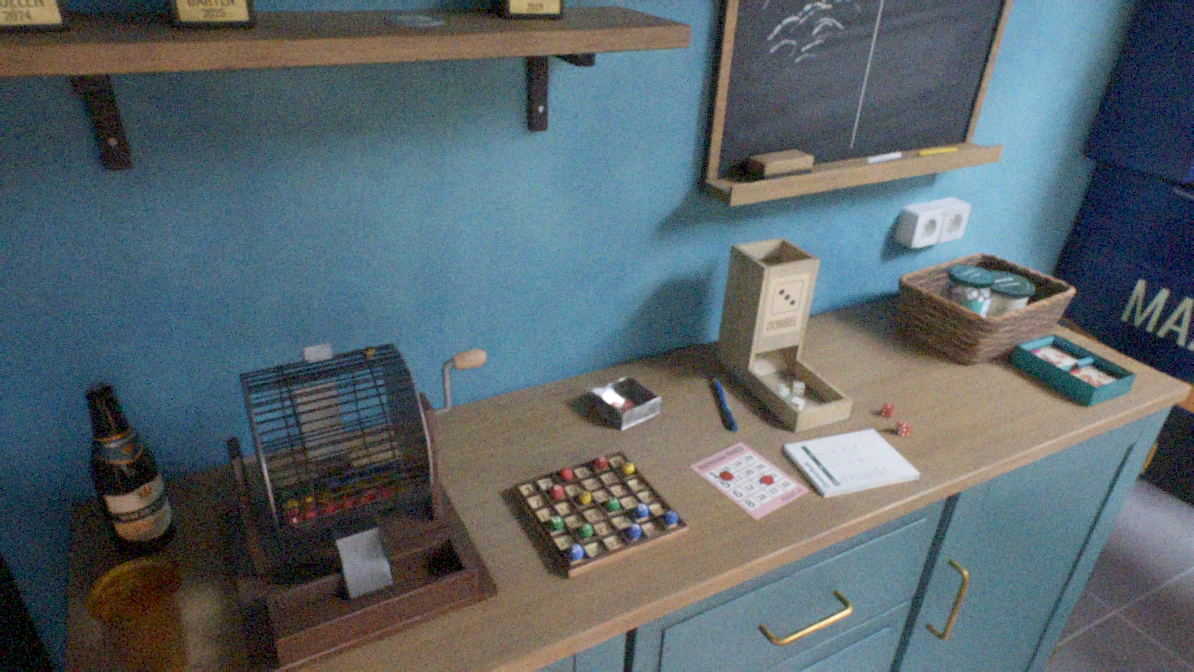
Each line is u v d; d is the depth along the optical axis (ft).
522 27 2.720
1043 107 5.082
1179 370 5.415
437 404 3.859
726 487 3.406
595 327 4.121
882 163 4.212
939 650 4.474
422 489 2.743
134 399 3.145
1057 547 4.615
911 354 4.498
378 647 2.630
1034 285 4.787
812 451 3.620
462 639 2.670
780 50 3.832
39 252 2.762
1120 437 4.259
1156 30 4.929
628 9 3.255
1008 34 4.614
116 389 3.095
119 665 2.541
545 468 3.470
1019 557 4.413
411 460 2.932
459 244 3.518
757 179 3.959
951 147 4.686
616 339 4.231
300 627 2.633
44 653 3.404
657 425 3.788
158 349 3.101
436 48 2.536
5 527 3.139
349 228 3.243
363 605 2.565
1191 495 7.720
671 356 4.362
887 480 3.463
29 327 2.854
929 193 4.933
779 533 3.179
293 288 3.246
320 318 3.362
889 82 4.279
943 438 3.800
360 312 3.438
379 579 2.772
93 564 2.899
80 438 3.116
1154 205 5.341
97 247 2.838
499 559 2.991
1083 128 5.394
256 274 3.148
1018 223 5.546
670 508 3.202
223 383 3.289
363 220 3.256
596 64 3.441
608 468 3.436
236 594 2.800
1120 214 5.538
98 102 2.601
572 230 3.774
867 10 3.979
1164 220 5.307
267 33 2.376
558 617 2.765
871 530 3.466
